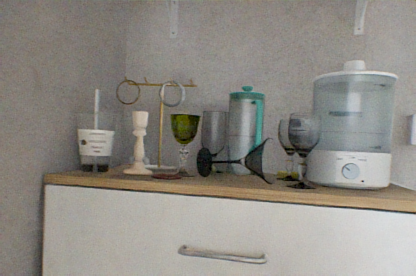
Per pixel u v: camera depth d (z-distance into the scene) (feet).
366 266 2.036
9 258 2.293
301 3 3.401
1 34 2.129
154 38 3.714
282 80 3.463
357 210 2.035
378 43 3.277
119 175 2.567
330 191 2.208
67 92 2.789
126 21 3.750
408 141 3.195
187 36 3.641
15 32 2.235
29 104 2.382
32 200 2.466
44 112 2.534
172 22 3.648
